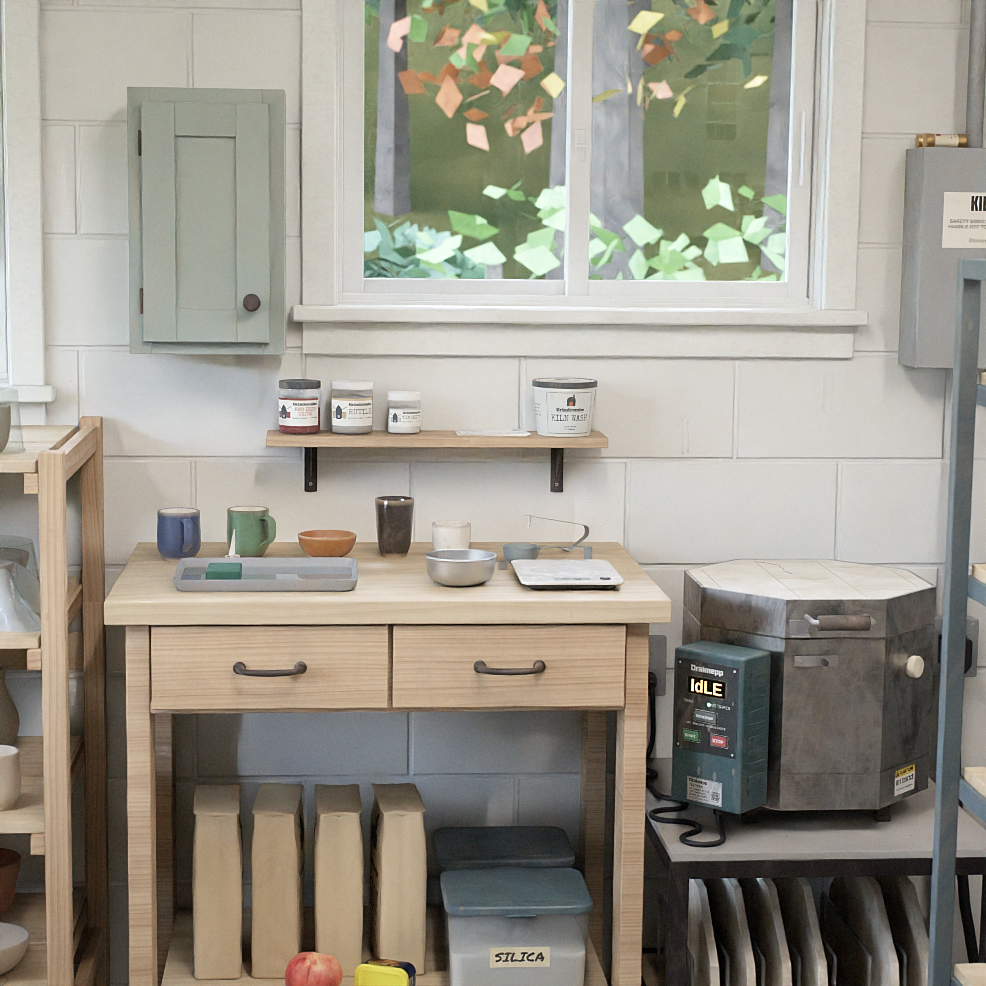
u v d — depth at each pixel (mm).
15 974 3441
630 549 3897
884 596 3442
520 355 3818
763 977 3531
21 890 3889
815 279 3890
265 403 3804
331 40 3708
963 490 2645
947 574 2670
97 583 3776
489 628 3290
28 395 3722
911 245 3799
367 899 3947
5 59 3666
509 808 3946
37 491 3195
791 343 3855
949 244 3745
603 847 3856
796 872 3377
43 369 3746
